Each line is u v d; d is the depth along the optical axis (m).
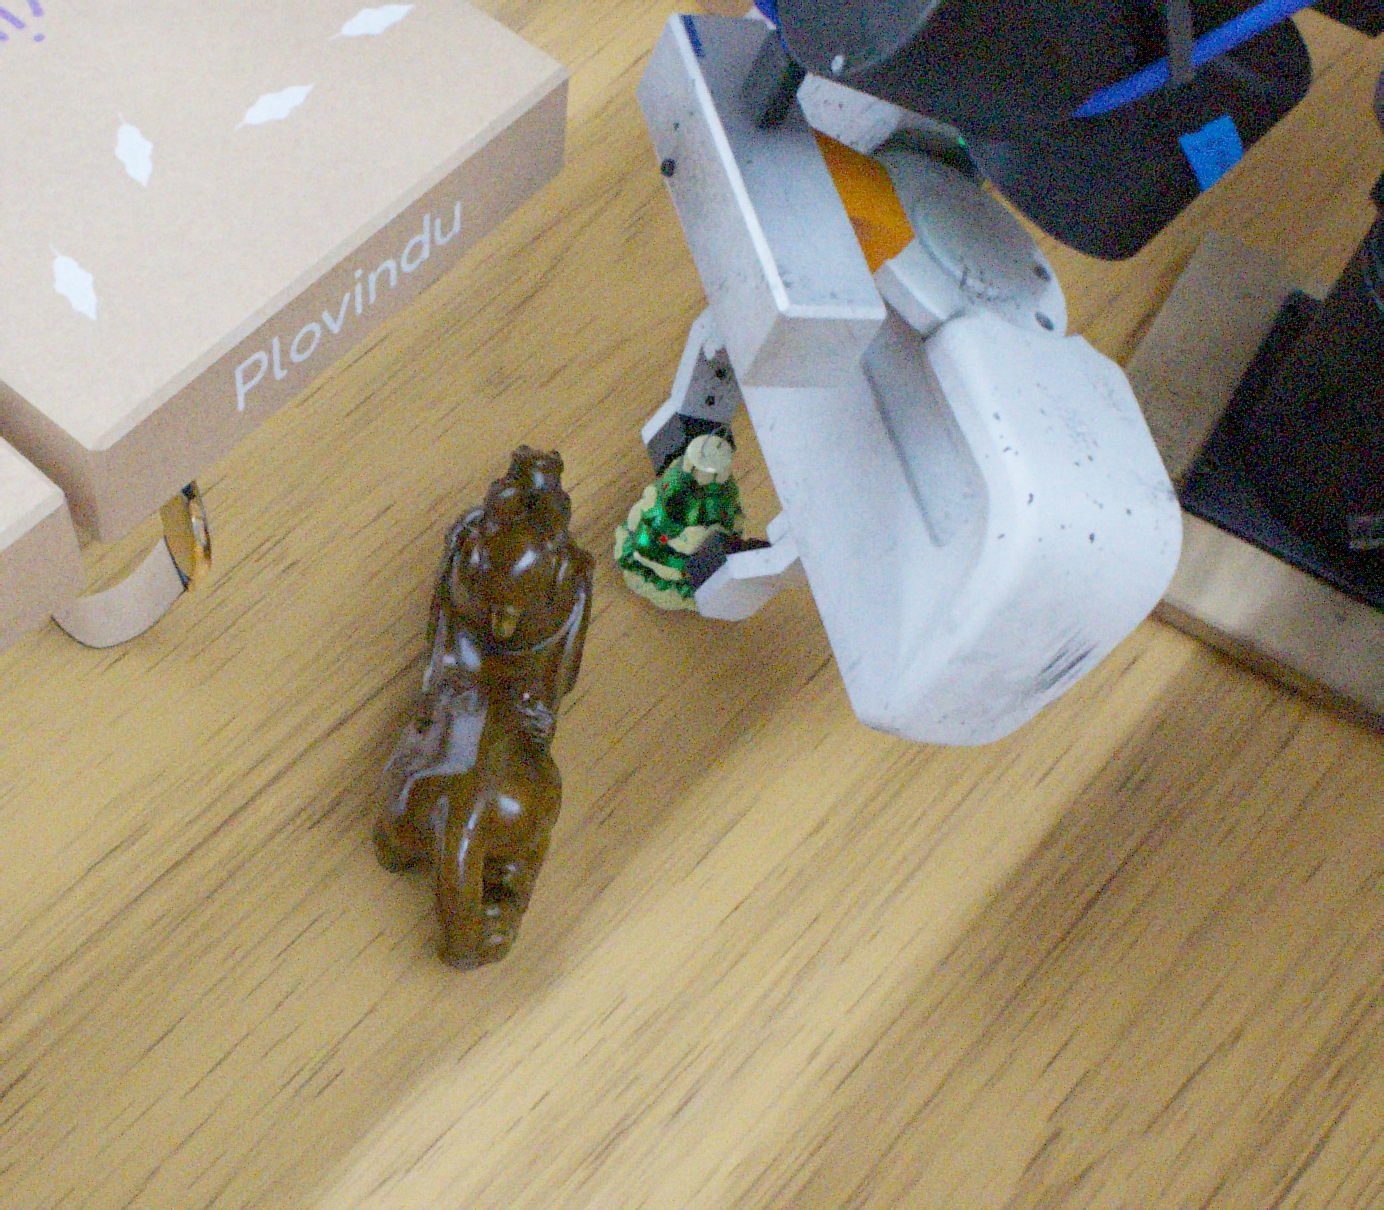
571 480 0.608
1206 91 0.420
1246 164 0.679
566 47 0.693
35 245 0.425
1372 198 0.542
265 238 0.427
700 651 0.582
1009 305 0.486
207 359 0.413
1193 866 0.555
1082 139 0.435
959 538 0.459
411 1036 0.525
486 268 0.646
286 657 0.576
